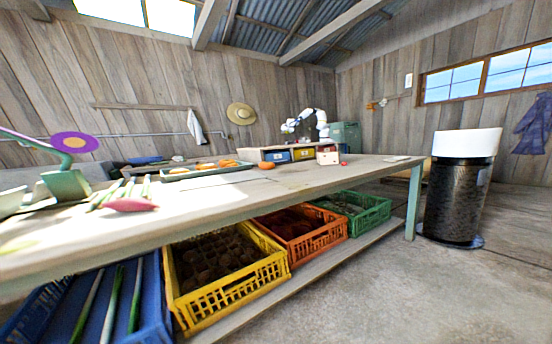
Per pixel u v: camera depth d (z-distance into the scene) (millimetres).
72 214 414
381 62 2648
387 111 2793
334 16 2216
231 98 2385
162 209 407
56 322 570
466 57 1992
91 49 1621
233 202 422
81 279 756
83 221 368
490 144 832
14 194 416
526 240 1037
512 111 1861
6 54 1392
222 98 2317
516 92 1805
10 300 856
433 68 2229
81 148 503
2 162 1479
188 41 2012
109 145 1814
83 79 1631
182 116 2111
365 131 3171
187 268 732
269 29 2198
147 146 1986
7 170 1461
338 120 3539
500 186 1969
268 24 2113
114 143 1832
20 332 475
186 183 653
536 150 1755
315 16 2160
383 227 1024
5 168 1494
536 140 1739
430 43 2180
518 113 1836
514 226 1187
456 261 912
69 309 614
